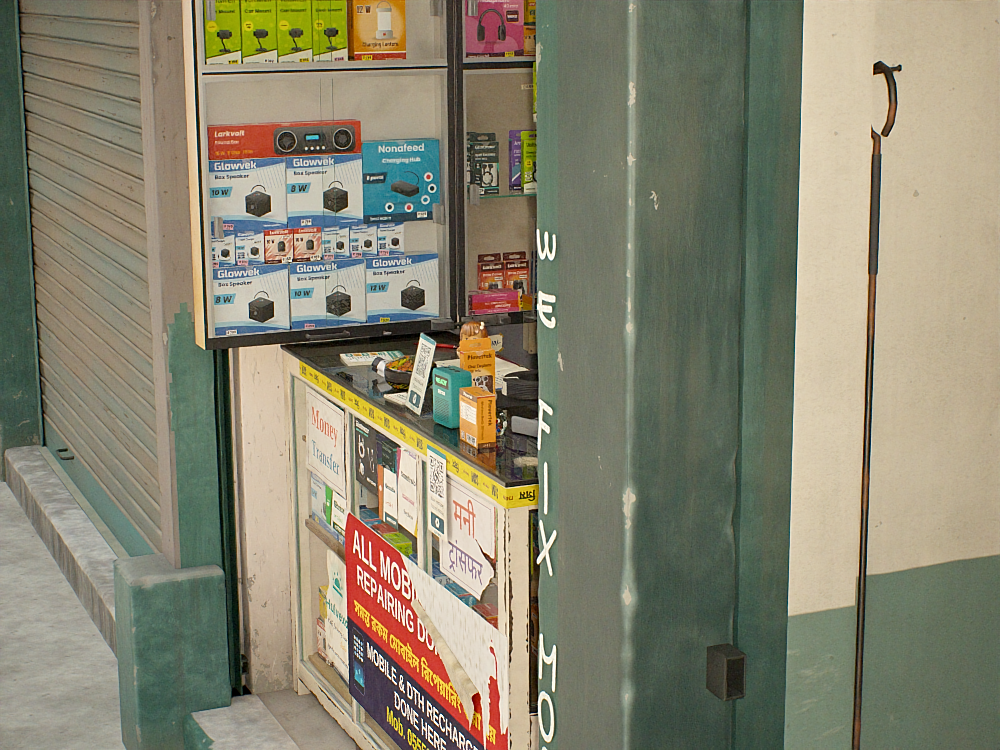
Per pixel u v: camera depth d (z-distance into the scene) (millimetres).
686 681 2298
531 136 4925
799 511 2315
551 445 2405
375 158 4655
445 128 4681
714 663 2282
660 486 2230
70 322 6644
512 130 4900
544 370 2404
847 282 2278
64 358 6833
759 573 2309
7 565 6413
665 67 2124
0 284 7318
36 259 7231
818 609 2355
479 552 3604
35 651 5590
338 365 4453
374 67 4573
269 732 4626
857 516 2352
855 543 2359
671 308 2188
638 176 2137
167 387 4628
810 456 2305
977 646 2602
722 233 2197
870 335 2341
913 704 2576
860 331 2299
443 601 3774
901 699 2566
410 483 3939
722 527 2276
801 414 2288
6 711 5131
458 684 3701
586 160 2231
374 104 4688
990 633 2607
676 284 2185
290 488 4756
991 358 2514
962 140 2427
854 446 2329
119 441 6042
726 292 2214
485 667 3590
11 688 5297
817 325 2272
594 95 2194
